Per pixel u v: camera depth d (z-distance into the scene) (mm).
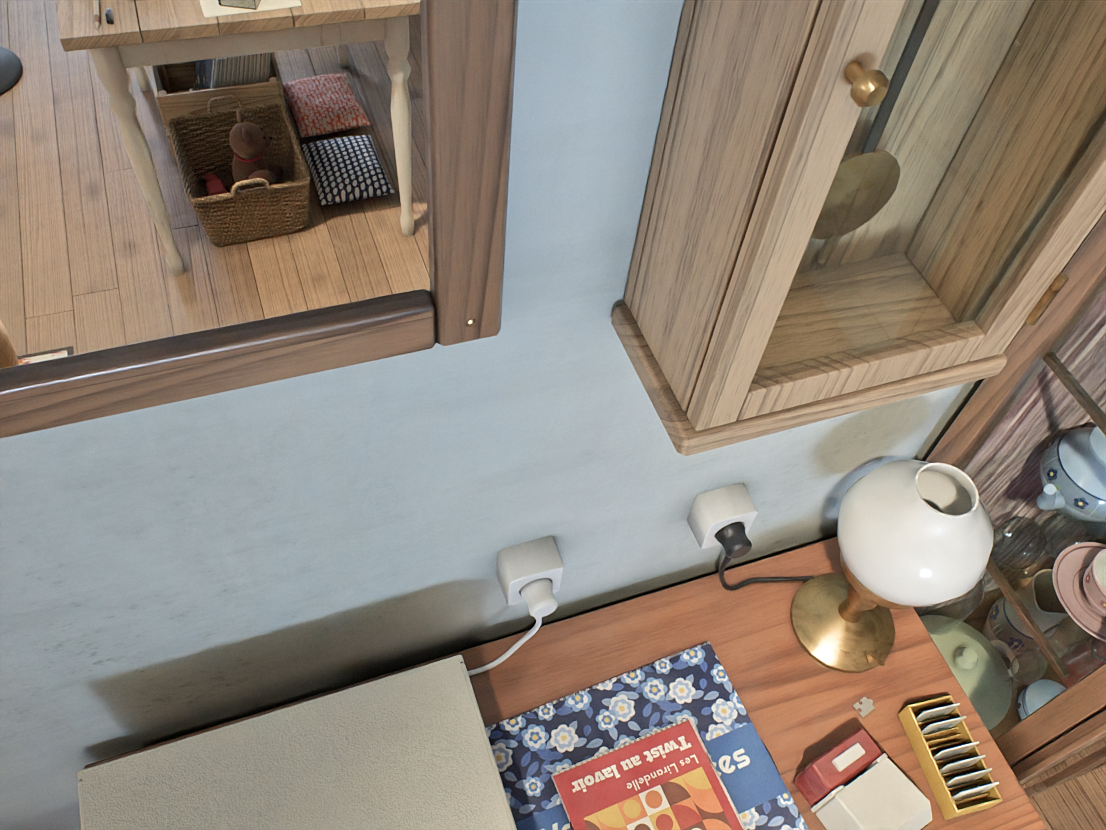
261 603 952
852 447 1163
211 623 948
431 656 1216
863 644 1214
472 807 913
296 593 961
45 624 844
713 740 1137
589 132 615
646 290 713
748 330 605
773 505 1221
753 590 1272
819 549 1321
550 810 1070
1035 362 1019
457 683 983
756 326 605
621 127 621
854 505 1037
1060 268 687
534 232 670
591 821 1059
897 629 1260
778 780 1116
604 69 579
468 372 771
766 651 1222
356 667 1160
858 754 1071
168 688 1027
